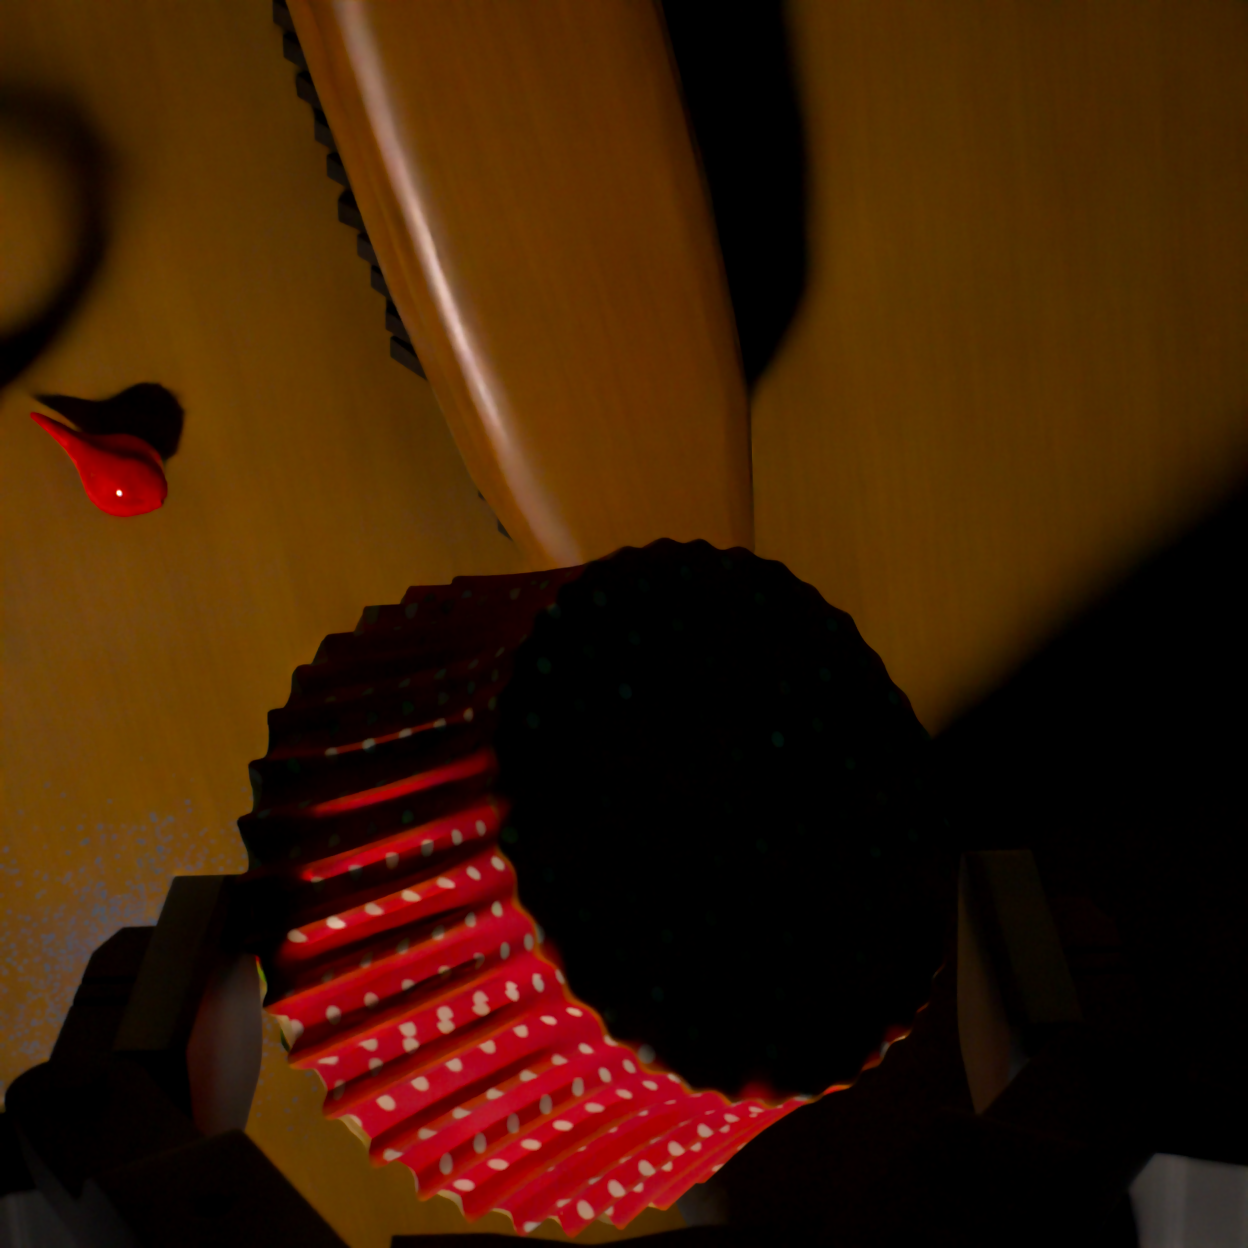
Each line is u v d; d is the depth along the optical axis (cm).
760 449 54.4
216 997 23.8
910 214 53.3
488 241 44.5
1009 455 56.8
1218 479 59.1
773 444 54.5
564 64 43.6
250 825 25.3
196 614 51.5
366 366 50.5
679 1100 23.8
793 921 24.5
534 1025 23.5
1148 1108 20.8
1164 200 55.4
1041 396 56.4
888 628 57.6
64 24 45.7
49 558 49.9
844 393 54.6
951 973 56.2
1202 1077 51.0
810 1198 52.9
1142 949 54.3
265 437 50.4
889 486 56.0
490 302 45.0
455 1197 25.7
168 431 49.6
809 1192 53.1
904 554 56.9
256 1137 57.5
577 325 45.7
